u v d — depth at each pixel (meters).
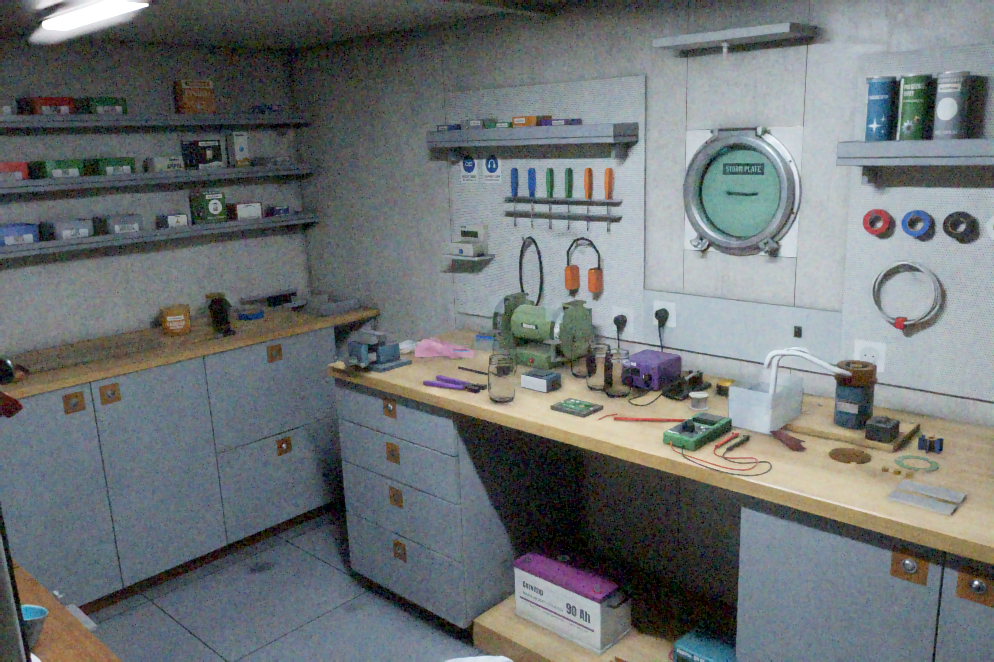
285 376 3.351
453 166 3.137
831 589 1.734
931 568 1.582
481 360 2.821
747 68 2.285
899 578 1.629
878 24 2.035
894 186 2.075
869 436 1.945
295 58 3.702
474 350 2.893
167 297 3.472
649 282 2.647
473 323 3.251
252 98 3.633
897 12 2.001
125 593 3.041
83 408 2.774
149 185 3.351
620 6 2.518
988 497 1.665
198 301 3.577
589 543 3.060
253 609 2.947
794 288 2.319
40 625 1.706
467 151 3.071
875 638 1.688
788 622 1.820
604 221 2.708
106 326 3.301
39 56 2.991
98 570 2.889
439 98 3.130
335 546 3.384
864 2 2.047
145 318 3.414
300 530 3.535
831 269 2.237
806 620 1.789
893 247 2.106
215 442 3.158
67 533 2.793
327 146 3.670
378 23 2.982
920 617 1.615
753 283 2.401
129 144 3.270
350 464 2.901
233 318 3.558
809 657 1.802
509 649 2.564
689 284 2.548
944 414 2.113
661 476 2.770
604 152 2.653
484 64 2.941
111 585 2.931
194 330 3.353
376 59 3.331
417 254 3.399
